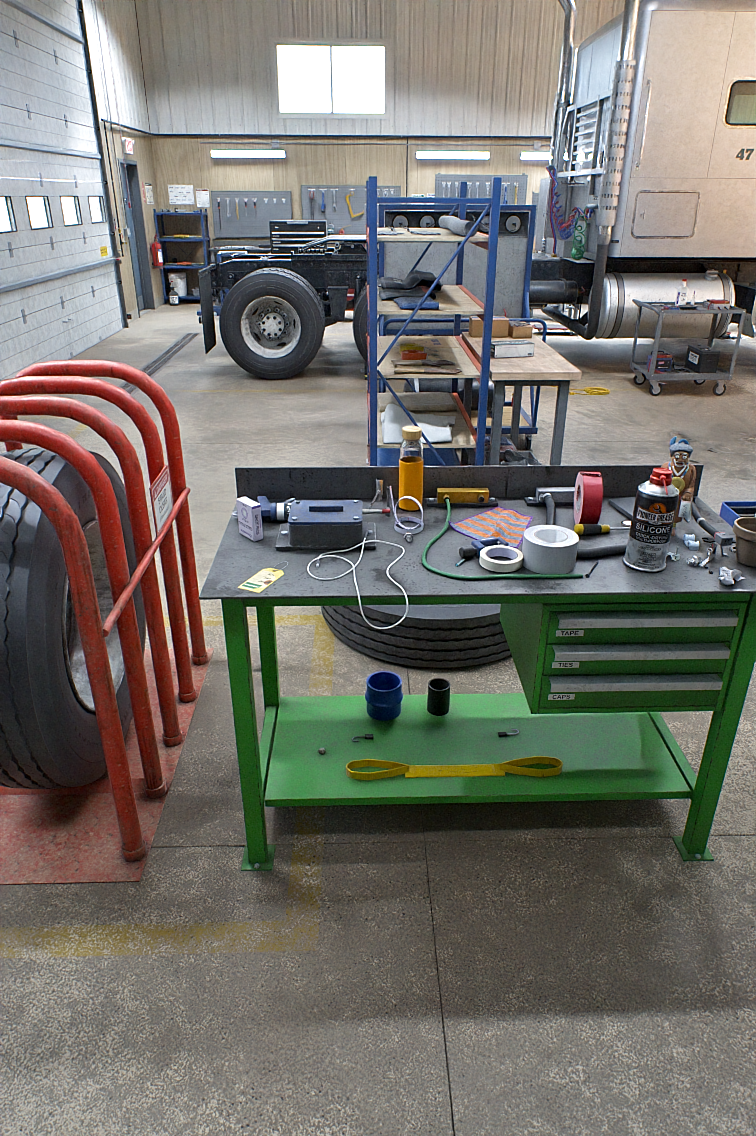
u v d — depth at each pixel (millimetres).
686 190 7143
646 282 7601
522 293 5822
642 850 2199
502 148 12608
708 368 7174
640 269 8114
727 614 1806
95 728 2278
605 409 6748
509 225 5569
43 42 8044
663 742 2344
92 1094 1597
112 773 2011
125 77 11119
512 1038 1707
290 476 2224
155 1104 1580
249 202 12812
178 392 7259
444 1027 1729
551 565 1800
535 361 4148
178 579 2618
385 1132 1535
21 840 2217
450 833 2255
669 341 9931
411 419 3993
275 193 12764
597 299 7522
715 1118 1560
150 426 2365
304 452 5585
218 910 2009
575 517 2098
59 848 2190
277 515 2072
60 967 1859
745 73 6740
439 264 5710
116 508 1964
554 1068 1649
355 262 7985
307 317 7464
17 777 2059
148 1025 1730
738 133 6948
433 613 2943
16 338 7343
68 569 1744
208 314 7722
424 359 4208
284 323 7763
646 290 7573
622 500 2217
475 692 2895
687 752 2588
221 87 12117
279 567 1841
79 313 8999
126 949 1904
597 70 7743
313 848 2200
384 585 1759
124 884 2083
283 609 3469
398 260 5688
